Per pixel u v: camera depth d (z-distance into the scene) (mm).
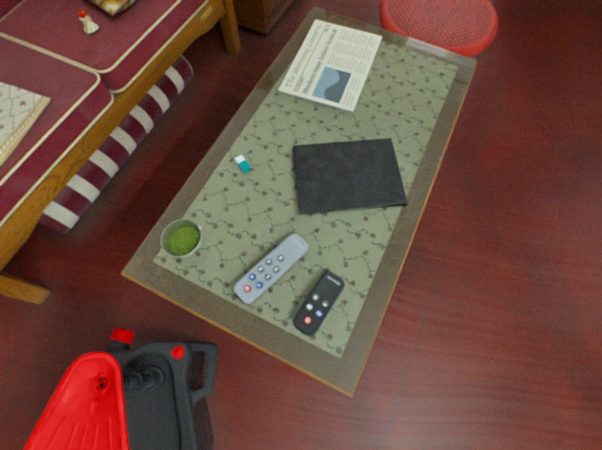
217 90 1394
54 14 1003
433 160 744
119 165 1182
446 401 940
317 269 642
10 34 986
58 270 1081
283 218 683
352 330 598
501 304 1050
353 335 595
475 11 1008
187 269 639
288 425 914
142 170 1235
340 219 684
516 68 1465
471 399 942
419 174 729
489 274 1089
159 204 1179
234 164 734
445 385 957
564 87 1424
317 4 1623
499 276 1087
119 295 1051
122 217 1158
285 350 584
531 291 1068
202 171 727
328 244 662
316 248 658
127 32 978
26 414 915
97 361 618
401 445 897
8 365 965
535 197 1206
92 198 1126
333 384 563
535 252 1121
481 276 1086
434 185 1221
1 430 897
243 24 1470
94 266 1087
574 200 1202
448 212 1178
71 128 892
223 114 1343
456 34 965
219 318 604
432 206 1186
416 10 1007
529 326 1024
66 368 964
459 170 1248
